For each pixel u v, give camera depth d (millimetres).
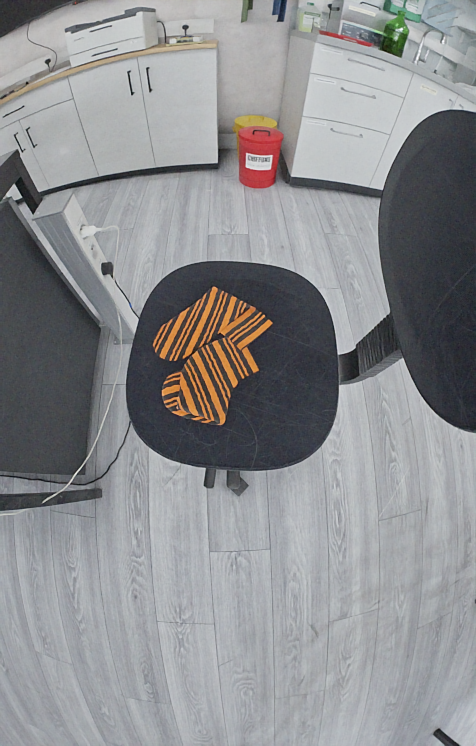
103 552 703
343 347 1005
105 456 824
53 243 501
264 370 457
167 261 1128
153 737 344
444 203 193
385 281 325
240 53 917
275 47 873
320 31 543
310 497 805
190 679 526
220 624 632
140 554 713
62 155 1100
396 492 809
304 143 1068
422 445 871
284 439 419
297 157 1149
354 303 1084
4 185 330
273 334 483
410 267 261
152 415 425
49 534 702
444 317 209
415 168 228
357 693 477
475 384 169
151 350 465
